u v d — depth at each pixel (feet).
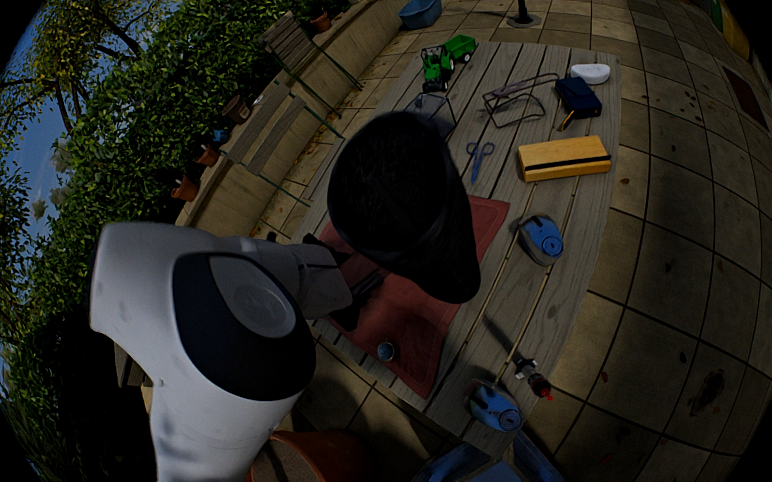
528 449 2.003
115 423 2.927
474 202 1.397
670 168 2.528
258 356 0.345
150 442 0.355
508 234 1.247
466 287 0.941
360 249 0.530
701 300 1.815
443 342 1.194
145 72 3.888
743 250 1.480
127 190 4.498
